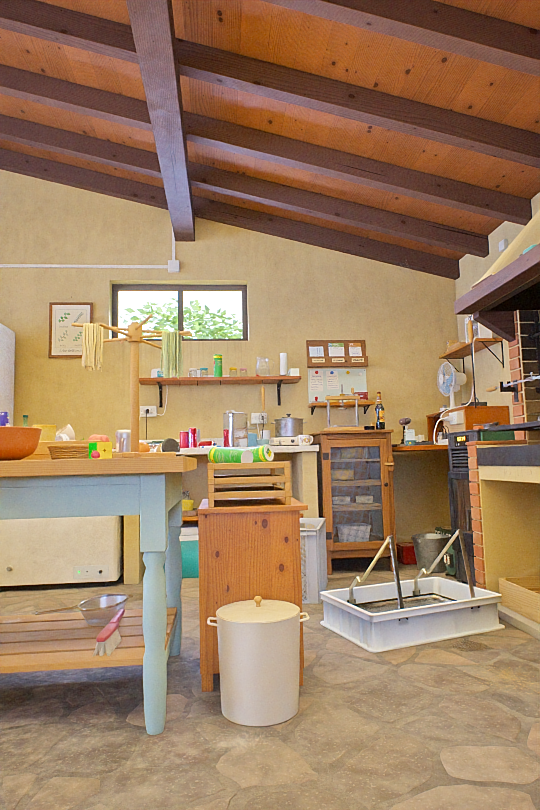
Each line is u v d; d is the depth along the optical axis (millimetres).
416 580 2836
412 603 2725
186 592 3327
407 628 2301
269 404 4368
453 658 2124
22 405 4193
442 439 3902
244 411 4343
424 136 2893
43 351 4249
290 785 1324
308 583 3014
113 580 3514
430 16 2250
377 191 3764
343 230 4438
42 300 4289
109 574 3513
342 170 3386
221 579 1909
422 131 2858
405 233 3982
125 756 1472
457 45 2287
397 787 1302
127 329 1805
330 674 1997
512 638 2343
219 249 4461
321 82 2805
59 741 1565
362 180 3423
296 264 4507
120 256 4381
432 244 4061
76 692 1898
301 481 3839
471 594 2457
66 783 1354
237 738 1554
